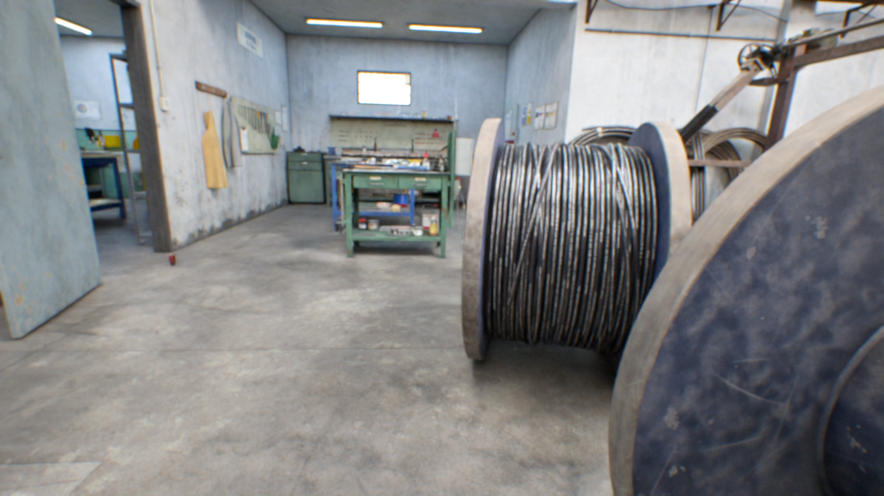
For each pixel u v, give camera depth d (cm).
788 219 57.7
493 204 155.1
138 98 349.7
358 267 352.4
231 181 509.6
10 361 185.5
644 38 447.7
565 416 157.9
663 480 66.4
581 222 148.8
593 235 146.3
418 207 754.1
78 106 718.9
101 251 379.7
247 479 123.4
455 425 150.8
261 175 611.3
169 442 137.8
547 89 530.3
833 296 61.7
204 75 440.7
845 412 64.3
